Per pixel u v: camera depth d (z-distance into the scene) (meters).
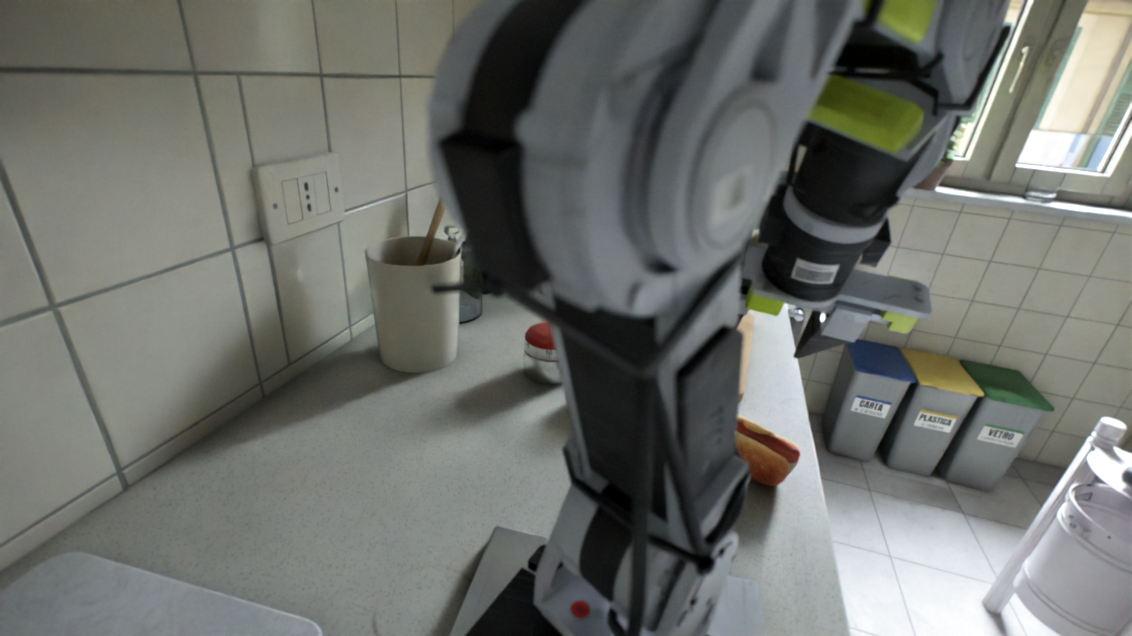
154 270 0.437
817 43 0.133
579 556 0.249
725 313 0.171
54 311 0.375
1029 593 1.251
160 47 0.407
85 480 0.417
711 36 0.103
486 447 0.534
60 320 0.380
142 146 0.409
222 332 0.513
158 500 0.438
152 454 0.467
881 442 2.062
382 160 0.701
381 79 0.666
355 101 0.628
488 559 0.398
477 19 0.124
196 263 0.472
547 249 0.118
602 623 0.279
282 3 0.504
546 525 0.449
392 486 0.475
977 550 1.651
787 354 0.773
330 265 0.644
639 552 0.153
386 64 0.669
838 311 0.346
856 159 0.263
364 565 0.399
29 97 0.337
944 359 1.960
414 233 0.813
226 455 0.492
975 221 1.818
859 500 1.813
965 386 1.785
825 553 0.446
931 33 0.213
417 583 0.389
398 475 0.488
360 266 0.701
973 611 1.450
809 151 0.287
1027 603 1.254
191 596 0.346
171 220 0.442
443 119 0.123
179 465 0.475
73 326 0.387
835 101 0.237
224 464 0.481
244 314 0.534
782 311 0.919
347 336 0.703
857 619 1.400
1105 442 1.188
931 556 1.614
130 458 0.448
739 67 0.105
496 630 0.339
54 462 0.393
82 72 0.363
